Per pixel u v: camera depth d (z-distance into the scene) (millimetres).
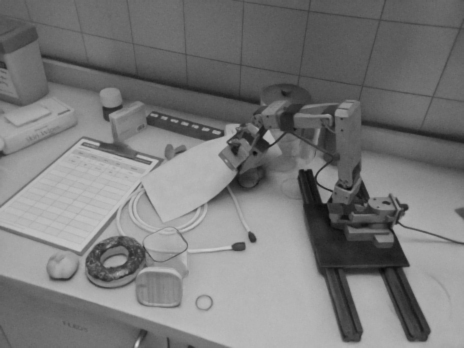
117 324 846
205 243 881
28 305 910
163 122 1158
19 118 1093
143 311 766
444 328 765
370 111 1097
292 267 843
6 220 910
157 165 1055
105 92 1156
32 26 1167
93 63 1285
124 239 841
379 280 830
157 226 912
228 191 998
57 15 1228
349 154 742
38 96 1249
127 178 1014
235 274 827
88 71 1265
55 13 1227
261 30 1062
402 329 759
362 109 1101
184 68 1194
